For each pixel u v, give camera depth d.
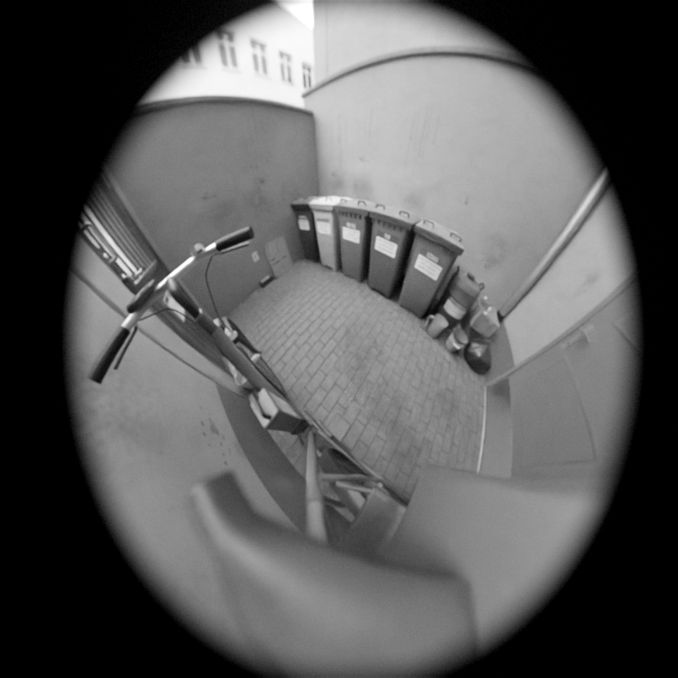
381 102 0.562
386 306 1.596
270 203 1.240
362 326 1.409
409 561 0.098
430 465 0.229
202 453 0.236
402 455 0.805
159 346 0.255
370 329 1.388
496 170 0.466
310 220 1.532
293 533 0.059
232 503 0.055
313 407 0.964
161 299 0.383
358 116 0.739
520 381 0.634
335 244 1.606
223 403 0.544
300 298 1.599
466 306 1.106
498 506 0.060
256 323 1.365
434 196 0.979
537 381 0.475
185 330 0.555
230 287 1.321
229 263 1.178
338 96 0.618
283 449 0.778
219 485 0.057
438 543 0.089
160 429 0.140
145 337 0.192
